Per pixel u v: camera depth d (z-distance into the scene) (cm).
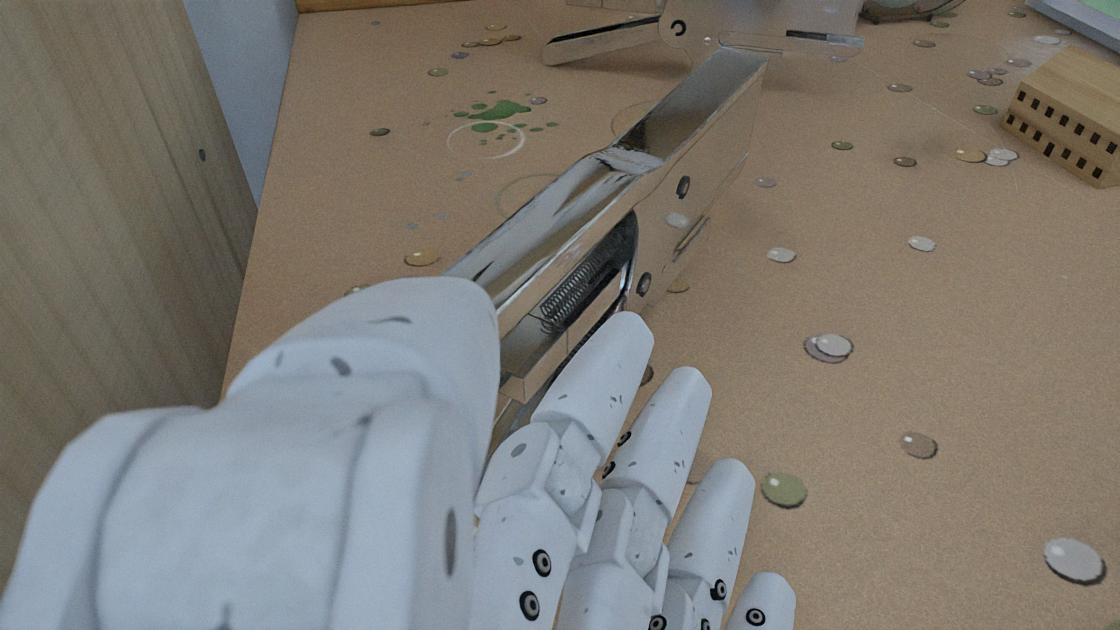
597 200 20.4
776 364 27.6
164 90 42.0
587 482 10.9
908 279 31.2
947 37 50.8
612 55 49.4
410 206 36.0
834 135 40.7
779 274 31.6
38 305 26.5
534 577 9.0
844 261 32.2
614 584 10.6
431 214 35.4
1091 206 35.1
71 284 28.9
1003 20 53.0
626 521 11.4
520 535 9.3
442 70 47.9
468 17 55.0
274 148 40.5
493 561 9.0
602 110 43.4
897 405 26.0
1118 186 36.4
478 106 43.9
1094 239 33.2
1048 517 22.6
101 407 29.9
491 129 41.7
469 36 52.2
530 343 21.1
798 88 45.2
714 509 13.5
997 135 40.4
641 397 26.4
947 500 23.1
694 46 43.9
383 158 39.5
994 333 28.7
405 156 39.6
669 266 27.5
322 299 30.8
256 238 34.1
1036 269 31.6
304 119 43.0
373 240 33.9
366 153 39.9
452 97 45.0
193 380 40.2
